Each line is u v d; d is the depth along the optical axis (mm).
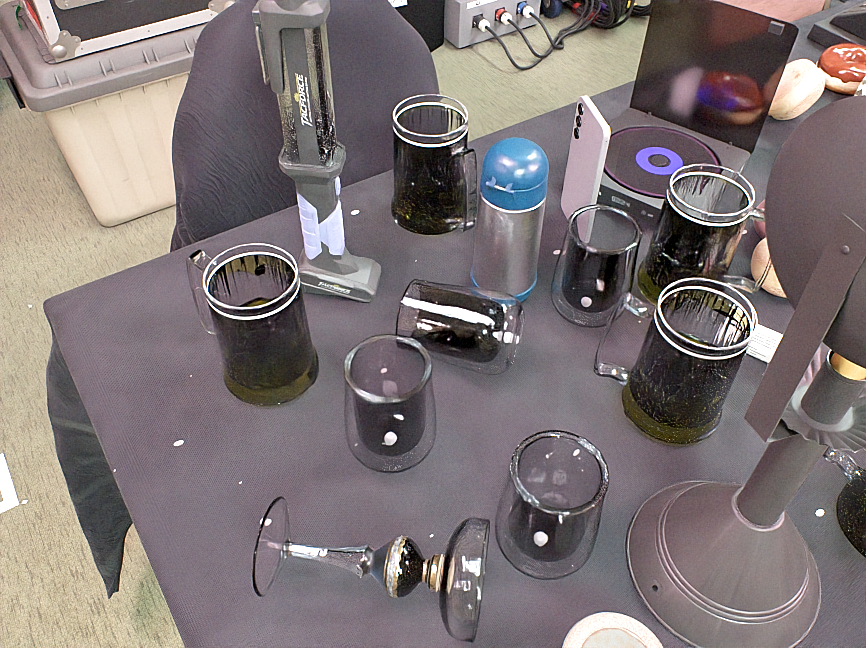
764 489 565
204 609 641
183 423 769
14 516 1511
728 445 761
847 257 378
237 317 693
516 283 856
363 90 1098
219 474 731
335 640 630
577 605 652
